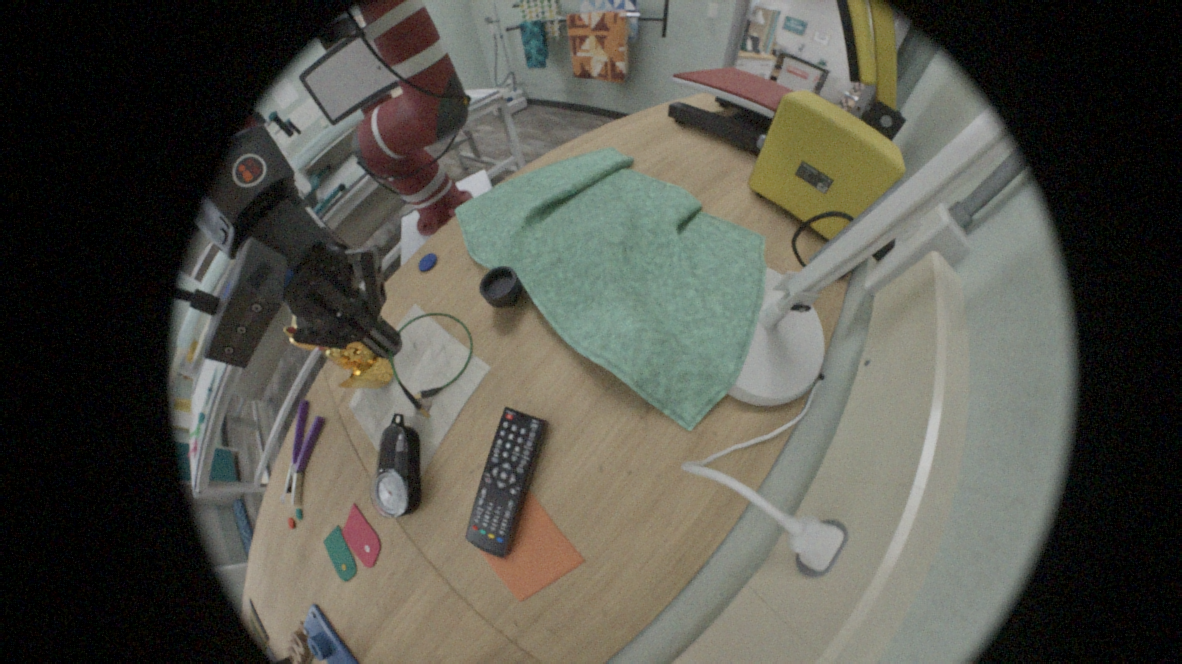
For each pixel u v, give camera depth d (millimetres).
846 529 88
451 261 342
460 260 342
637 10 793
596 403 279
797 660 55
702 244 341
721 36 842
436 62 184
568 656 191
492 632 196
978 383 69
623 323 255
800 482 199
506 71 1846
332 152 756
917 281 124
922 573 51
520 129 1982
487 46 1513
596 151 422
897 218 100
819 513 115
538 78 1834
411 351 297
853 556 74
